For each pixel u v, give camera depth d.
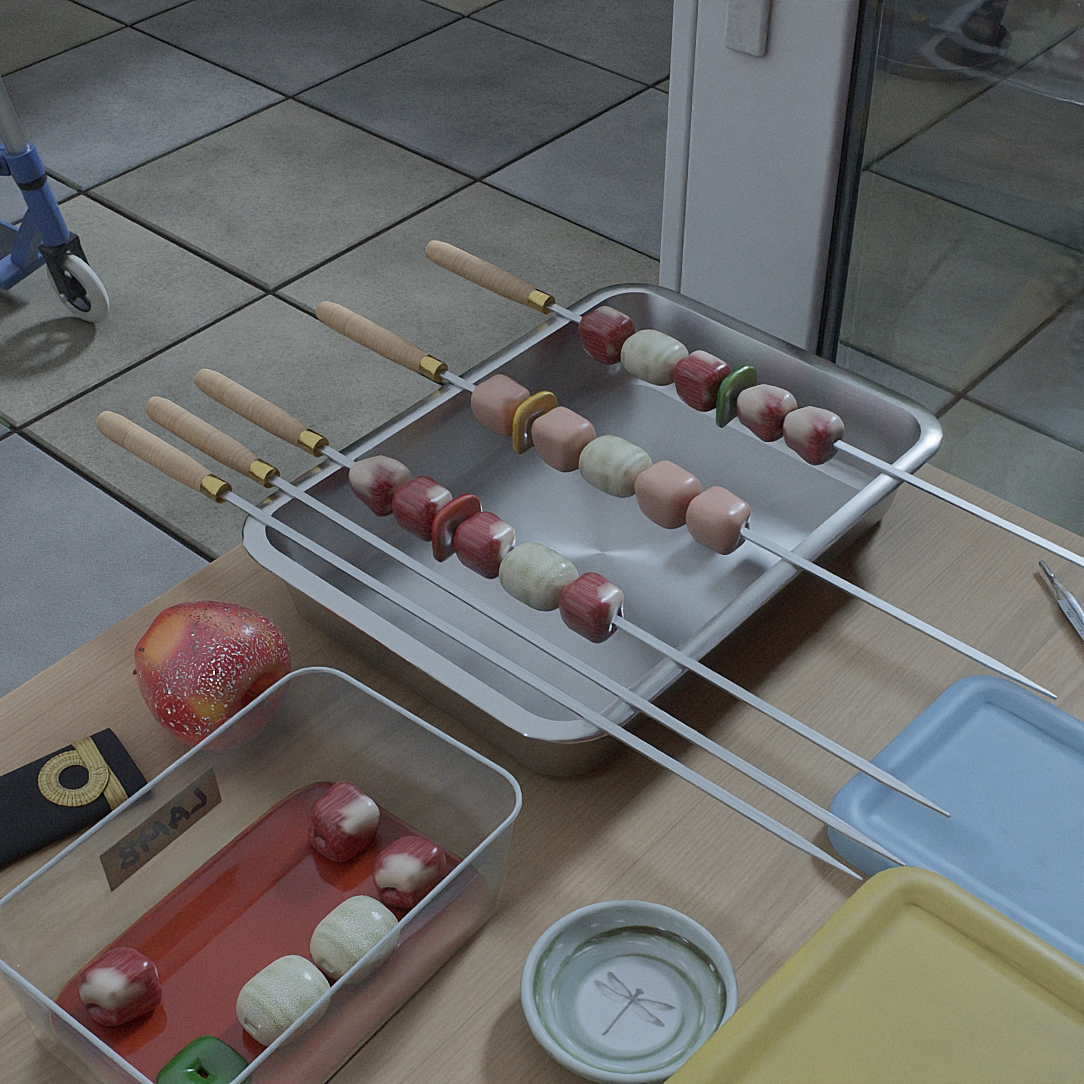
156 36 3.299
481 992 0.791
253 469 0.978
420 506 0.941
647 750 0.821
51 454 2.311
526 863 0.847
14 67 3.188
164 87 3.126
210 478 0.968
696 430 1.112
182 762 0.800
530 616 0.979
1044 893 0.819
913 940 0.716
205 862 0.838
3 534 2.175
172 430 1.013
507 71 3.176
